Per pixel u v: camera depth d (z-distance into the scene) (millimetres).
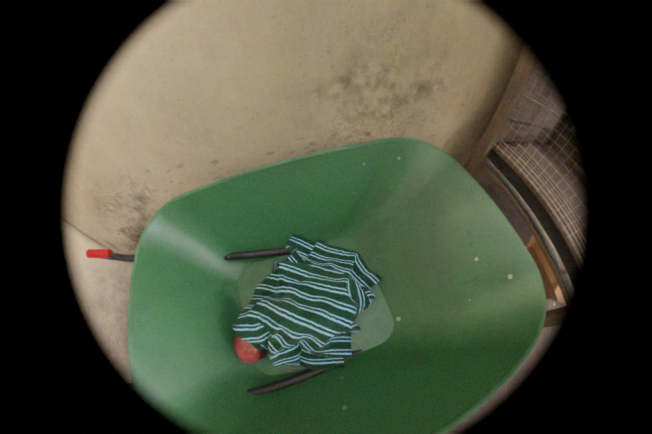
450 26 226
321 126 441
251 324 302
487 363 157
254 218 441
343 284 368
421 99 418
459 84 377
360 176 466
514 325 181
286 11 194
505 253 260
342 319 322
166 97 246
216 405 184
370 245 503
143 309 212
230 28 192
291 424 167
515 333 167
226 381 252
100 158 247
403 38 266
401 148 450
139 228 521
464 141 607
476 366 166
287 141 453
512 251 249
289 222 478
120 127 231
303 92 351
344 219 528
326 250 509
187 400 157
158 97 236
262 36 225
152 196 434
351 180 465
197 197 364
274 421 174
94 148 217
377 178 482
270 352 282
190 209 372
